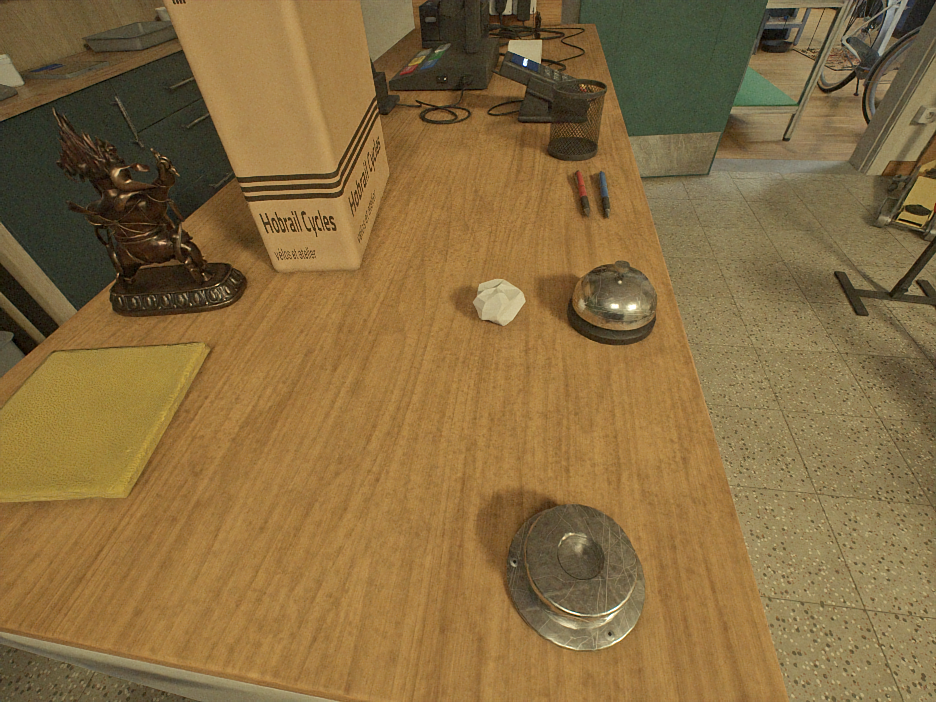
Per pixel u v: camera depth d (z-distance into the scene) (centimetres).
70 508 31.8
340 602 26.7
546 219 58.0
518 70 78.2
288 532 29.9
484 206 61.3
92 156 36.6
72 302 144.7
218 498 31.9
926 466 128.6
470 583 27.1
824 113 336.7
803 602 105.6
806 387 151.3
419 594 26.8
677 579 26.7
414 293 48.0
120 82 154.3
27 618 26.7
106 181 39.0
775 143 299.6
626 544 25.4
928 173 234.3
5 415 36.5
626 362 39.5
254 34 35.3
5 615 26.9
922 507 120.2
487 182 66.6
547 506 30.4
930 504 120.6
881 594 105.8
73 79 138.7
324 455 34.1
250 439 35.4
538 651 24.5
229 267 48.9
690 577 26.8
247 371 40.8
